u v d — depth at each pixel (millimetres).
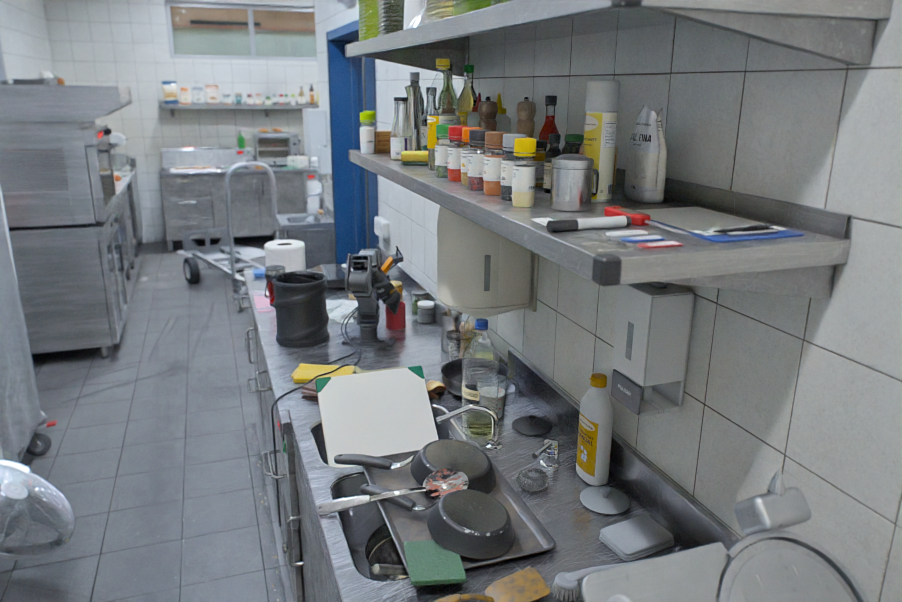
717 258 914
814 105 1025
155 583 2585
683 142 1312
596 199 1282
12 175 4194
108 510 3025
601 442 1559
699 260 905
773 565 929
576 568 1321
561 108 1743
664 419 1445
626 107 1477
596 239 969
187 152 7676
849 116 972
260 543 2818
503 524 1368
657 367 1322
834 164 1002
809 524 1103
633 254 883
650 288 1318
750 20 853
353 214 4746
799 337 1090
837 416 1034
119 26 7474
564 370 1849
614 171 1396
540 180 1468
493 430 1749
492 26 1113
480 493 1451
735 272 931
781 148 1091
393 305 2693
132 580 2599
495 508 1412
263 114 8197
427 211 2885
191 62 7797
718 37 1201
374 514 1675
